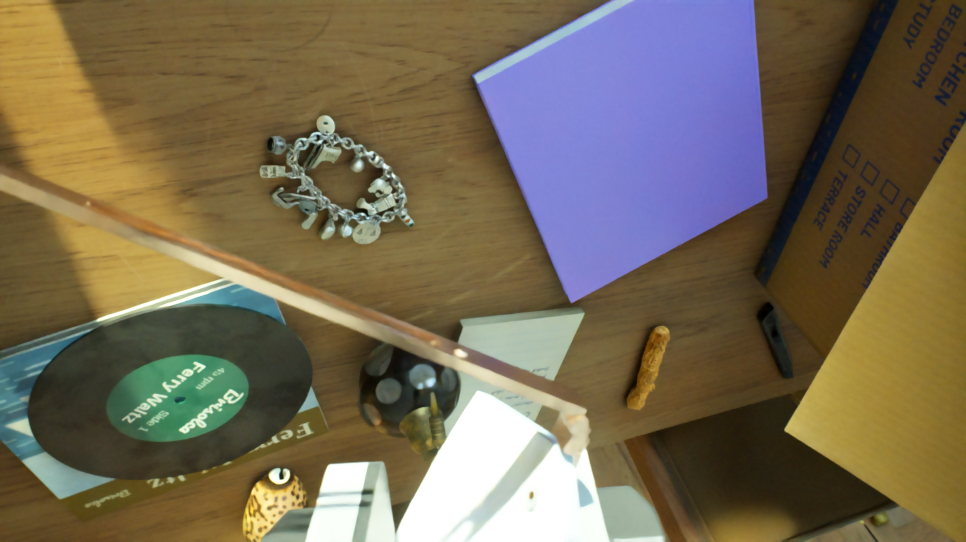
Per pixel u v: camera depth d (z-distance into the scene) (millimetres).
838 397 546
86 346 484
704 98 532
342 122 455
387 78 447
